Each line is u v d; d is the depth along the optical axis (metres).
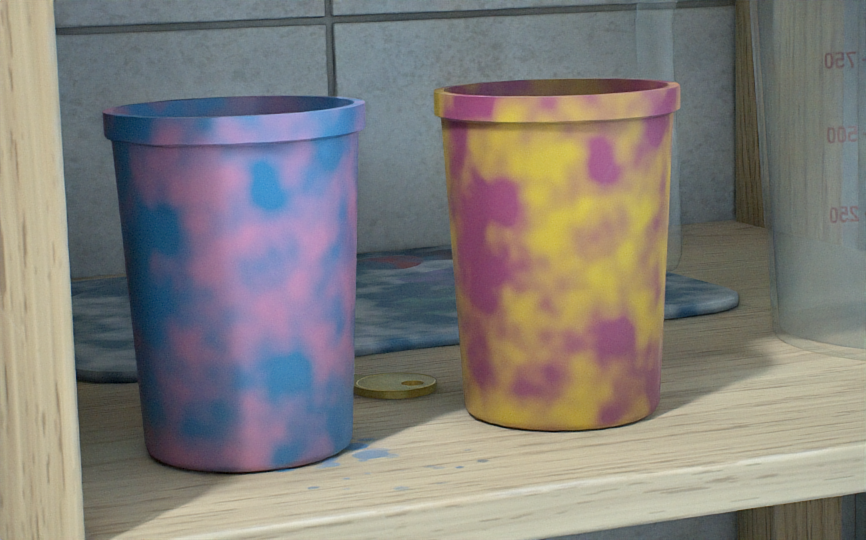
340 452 0.556
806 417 0.580
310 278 0.530
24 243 0.455
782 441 0.554
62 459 0.465
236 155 0.515
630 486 0.525
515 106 0.549
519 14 0.939
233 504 0.507
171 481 0.531
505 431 0.574
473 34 0.929
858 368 0.644
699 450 0.547
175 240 0.524
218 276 0.522
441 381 0.642
